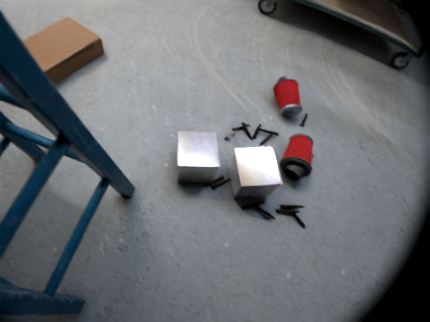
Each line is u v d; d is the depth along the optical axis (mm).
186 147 593
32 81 211
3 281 312
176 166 677
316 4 984
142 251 553
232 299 511
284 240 590
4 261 505
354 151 756
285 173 664
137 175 653
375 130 815
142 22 1028
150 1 1128
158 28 1013
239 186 572
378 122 838
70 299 410
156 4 1117
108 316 473
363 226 620
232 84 869
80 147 323
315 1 993
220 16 1104
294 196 657
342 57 1032
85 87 805
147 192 630
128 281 515
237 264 553
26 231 549
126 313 480
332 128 800
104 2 1098
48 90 235
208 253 562
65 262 379
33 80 212
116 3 1099
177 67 893
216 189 650
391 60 1029
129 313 480
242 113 800
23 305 268
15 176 619
